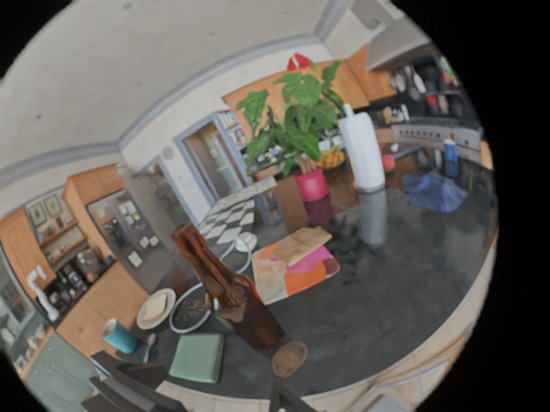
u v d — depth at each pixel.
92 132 1.863
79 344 0.734
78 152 1.942
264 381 0.150
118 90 1.417
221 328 0.296
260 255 0.482
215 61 1.926
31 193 0.961
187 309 0.400
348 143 0.425
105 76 0.974
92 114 1.459
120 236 2.054
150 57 1.154
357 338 0.136
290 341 0.202
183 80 2.159
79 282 1.334
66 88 0.624
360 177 0.448
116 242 1.947
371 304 0.167
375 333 0.120
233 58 1.970
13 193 0.593
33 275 0.616
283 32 1.307
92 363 0.750
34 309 0.488
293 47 1.677
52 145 1.167
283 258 0.401
